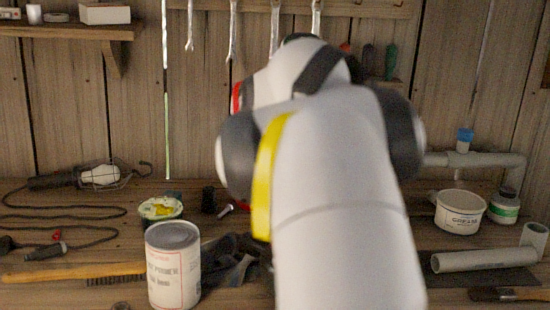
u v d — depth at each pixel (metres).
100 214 1.308
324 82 0.578
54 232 1.190
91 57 1.363
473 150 1.597
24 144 1.433
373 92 0.545
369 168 0.407
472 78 1.505
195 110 1.450
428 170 1.606
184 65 1.399
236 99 0.822
